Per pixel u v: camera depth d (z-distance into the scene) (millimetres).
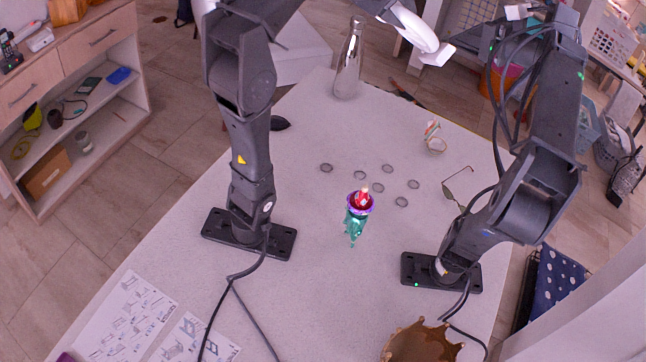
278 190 851
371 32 2973
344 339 654
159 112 2088
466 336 668
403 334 663
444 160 975
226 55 450
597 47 1788
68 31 1196
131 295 650
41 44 1103
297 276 725
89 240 1516
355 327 671
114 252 1502
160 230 750
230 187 659
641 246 681
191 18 2783
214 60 458
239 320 655
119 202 1668
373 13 587
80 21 1251
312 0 3288
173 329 624
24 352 1117
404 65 2689
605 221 1956
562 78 396
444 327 632
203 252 732
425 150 989
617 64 1760
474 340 663
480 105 2505
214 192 828
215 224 763
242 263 729
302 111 1030
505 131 418
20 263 1366
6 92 1010
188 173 1826
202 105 2157
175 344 607
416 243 801
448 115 2364
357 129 1008
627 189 1906
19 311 1223
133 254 706
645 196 2202
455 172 952
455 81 2657
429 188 905
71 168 1636
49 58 1145
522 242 435
